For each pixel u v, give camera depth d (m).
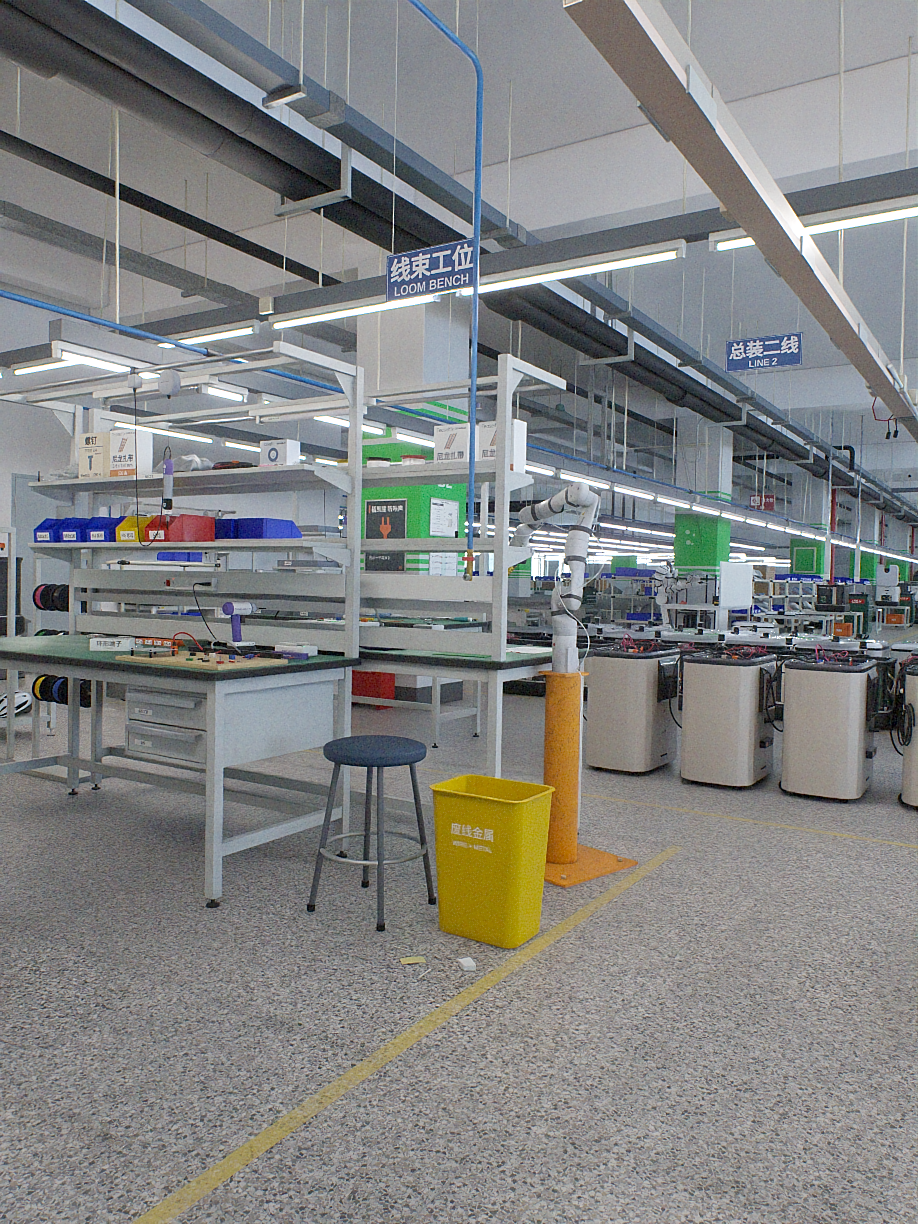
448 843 2.782
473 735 6.329
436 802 2.799
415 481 3.644
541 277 4.591
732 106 6.325
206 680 2.988
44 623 9.827
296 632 3.679
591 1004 2.358
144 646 3.863
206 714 3.022
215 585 3.888
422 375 7.595
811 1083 2.005
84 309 10.112
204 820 4.039
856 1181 1.678
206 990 2.392
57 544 4.106
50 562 9.863
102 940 2.702
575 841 3.509
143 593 4.360
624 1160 1.725
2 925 2.800
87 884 3.183
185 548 3.900
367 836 3.175
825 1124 1.853
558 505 3.639
